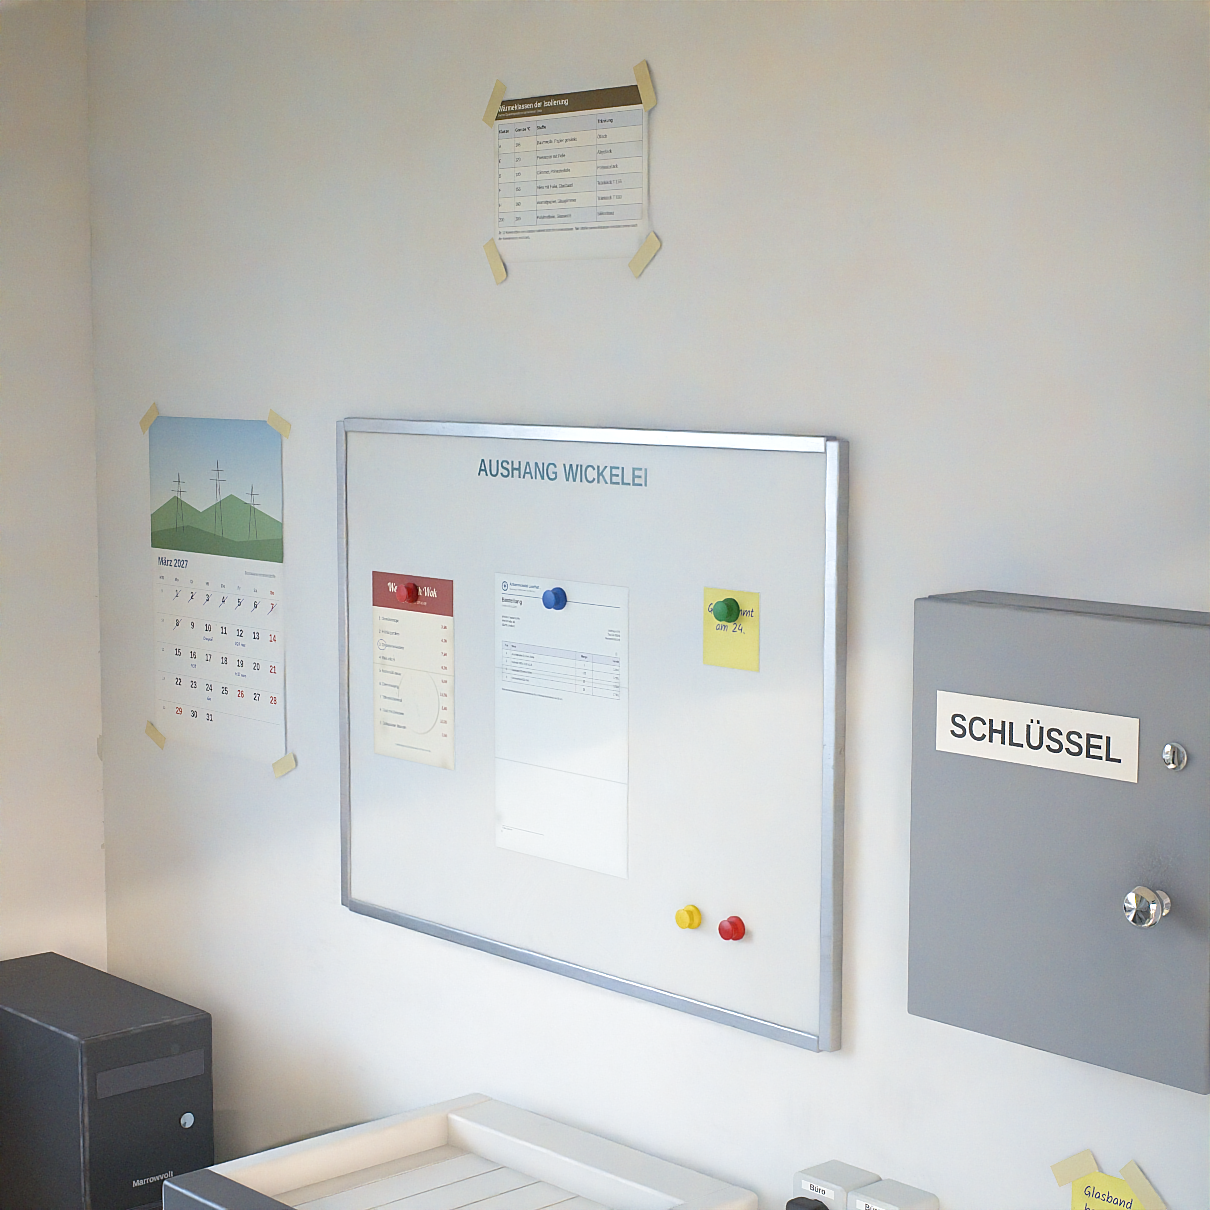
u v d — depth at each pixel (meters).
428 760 2.593
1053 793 1.858
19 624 3.056
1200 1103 1.884
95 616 3.131
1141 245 1.866
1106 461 1.906
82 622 3.119
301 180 2.715
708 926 2.278
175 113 2.905
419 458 2.566
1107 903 1.827
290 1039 2.865
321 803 2.778
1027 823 1.879
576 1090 2.466
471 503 2.504
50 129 3.027
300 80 2.702
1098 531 1.917
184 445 2.942
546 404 2.421
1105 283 1.894
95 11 3.028
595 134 2.332
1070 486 1.935
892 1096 2.132
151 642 3.040
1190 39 1.819
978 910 1.924
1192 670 1.753
